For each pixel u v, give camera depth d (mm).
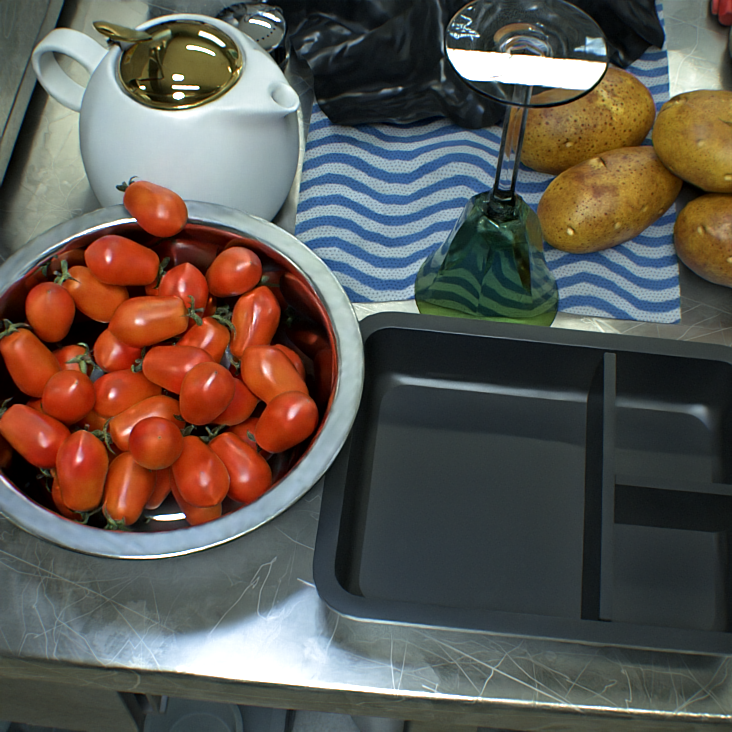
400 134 800
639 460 676
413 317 676
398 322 674
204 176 676
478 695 608
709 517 642
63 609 628
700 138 682
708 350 669
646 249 756
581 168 724
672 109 696
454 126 806
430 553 645
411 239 756
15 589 633
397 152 786
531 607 630
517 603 631
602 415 650
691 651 579
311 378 669
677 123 689
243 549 648
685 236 714
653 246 757
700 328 727
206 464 603
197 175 675
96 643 618
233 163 678
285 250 660
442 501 661
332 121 791
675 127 690
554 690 610
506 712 611
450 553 645
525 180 780
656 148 709
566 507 661
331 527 609
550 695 609
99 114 679
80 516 625
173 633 622
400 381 700
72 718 742
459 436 682
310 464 593
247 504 582
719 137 682
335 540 606
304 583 638
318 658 617
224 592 635
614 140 747
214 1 867
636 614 629
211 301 681
